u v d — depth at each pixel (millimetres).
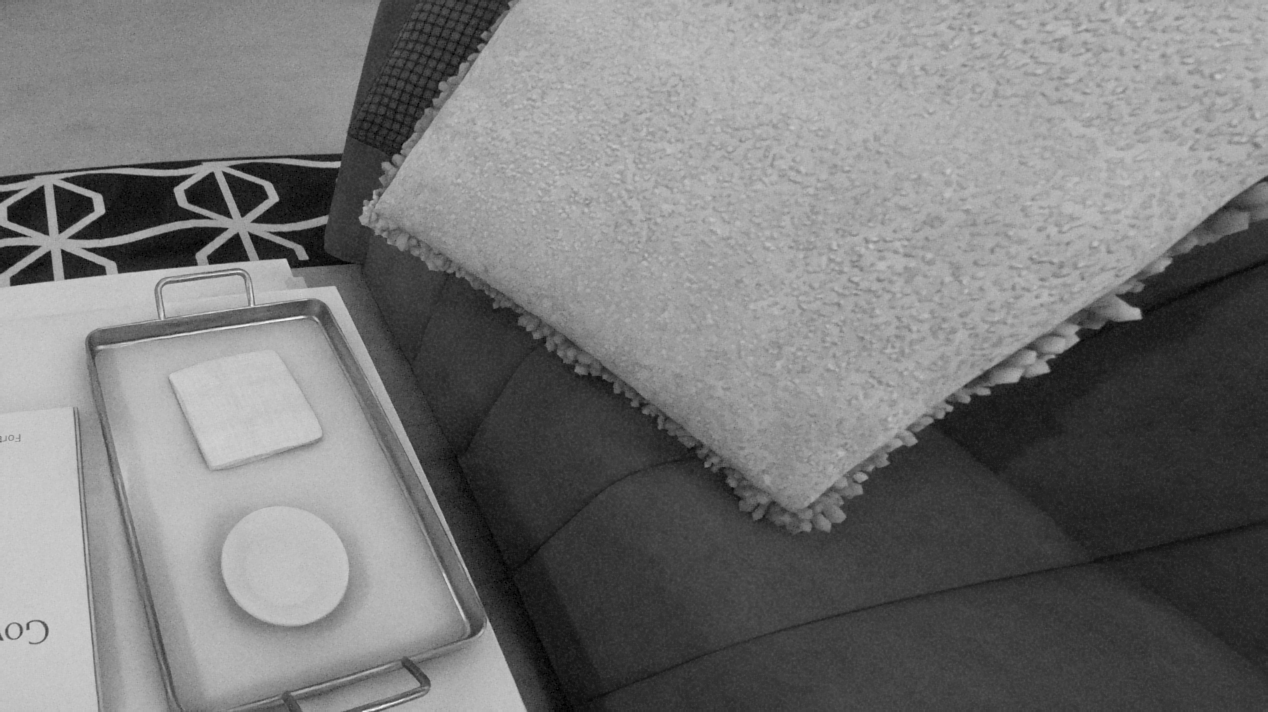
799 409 581
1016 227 485
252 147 1694
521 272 706
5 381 644
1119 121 481
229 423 613
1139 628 631
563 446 796
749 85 557
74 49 1978
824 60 544
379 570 550
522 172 669
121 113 1755
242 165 1631
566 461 795
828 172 530
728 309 585
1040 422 711
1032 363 532
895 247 515
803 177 538
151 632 500
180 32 2098
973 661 600
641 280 625
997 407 740
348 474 603
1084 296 496
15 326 687
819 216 535
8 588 508
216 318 681
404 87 829
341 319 726
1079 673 601
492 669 514
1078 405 689
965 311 510
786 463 611
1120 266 483
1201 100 469
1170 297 646
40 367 657
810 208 537
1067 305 499
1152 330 650
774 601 622
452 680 507
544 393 821
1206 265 627
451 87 760
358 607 531
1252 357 601
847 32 541
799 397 577
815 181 534
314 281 1400
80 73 1883
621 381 722
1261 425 601
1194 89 470
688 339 616
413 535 571
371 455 616
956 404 774
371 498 590
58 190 1521
